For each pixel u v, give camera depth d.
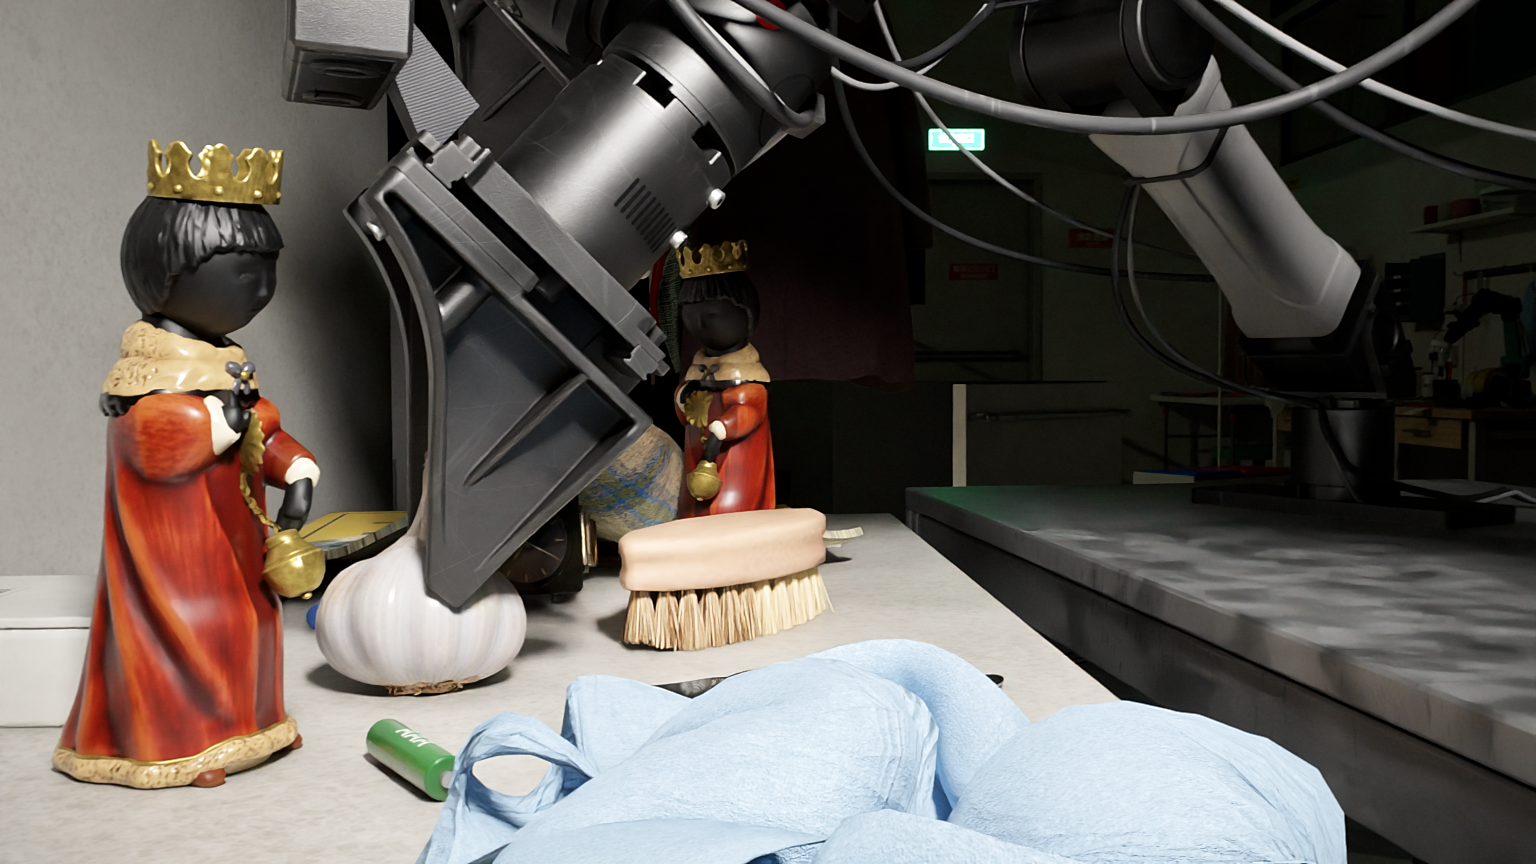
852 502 4.072
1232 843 0.180
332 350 1.093
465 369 0.398
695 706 0.251
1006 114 0.389
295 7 0.346
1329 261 0.840
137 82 0.726
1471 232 6.079
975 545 0.910
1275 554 0.700
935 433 3.759
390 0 0.353
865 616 0.561
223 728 0.339
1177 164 0.771
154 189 0.337
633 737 0.289
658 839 0.193
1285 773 0.199
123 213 0.708
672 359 6.287
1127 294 8.575
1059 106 0.773
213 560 0.339
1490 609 0.538
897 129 3.388
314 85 0.415
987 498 1.011
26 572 0.606
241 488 0.347
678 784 0.219
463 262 0.385
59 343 0.638
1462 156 6.148
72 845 0.293
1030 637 0.515
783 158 3.307
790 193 3.301
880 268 3.321
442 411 0.392
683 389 0.623
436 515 0.401
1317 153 7.651
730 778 0.217
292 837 0.297
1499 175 0.509
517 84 0.606
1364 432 0.874
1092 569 0.687
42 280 0.622
